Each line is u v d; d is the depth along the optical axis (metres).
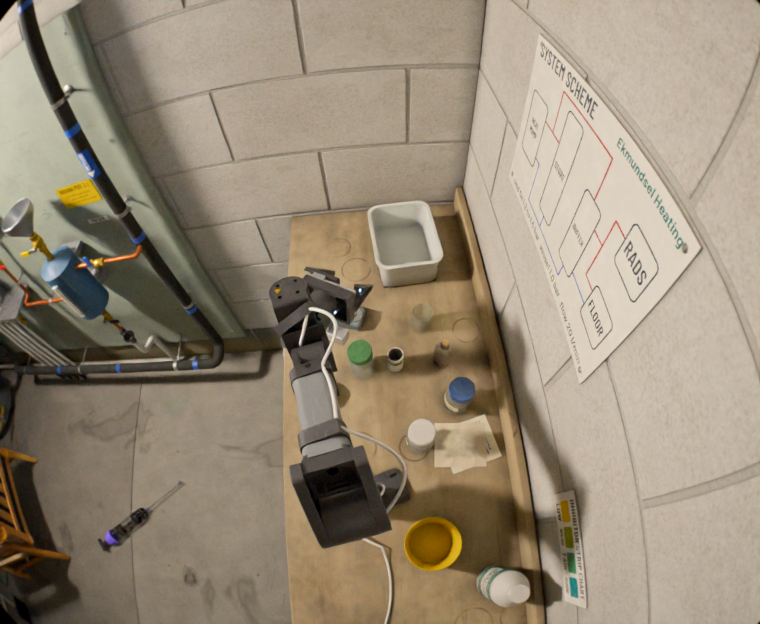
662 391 0.343
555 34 0.446
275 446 1.735
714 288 0.262
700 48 0.203
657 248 0.335
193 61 0.719
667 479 0.323
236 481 1.652
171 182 1.014
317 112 0.895
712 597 0.202
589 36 0.367
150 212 1.071
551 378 0.642
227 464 1.690
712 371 0.268
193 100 0.808
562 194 0.530
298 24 0.692
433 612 0.676
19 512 1.197
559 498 0.595
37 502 1.501
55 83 0.578
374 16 0.692
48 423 1.746
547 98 0.517
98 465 1.653
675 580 0.271
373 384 0.931
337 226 1.168
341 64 0.789
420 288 1.056
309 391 0.541
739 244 0.225
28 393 1.831
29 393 1.831
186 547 1.486
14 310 1.183
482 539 0.752
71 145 0.797
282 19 0.673
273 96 0.840
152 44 0.652
